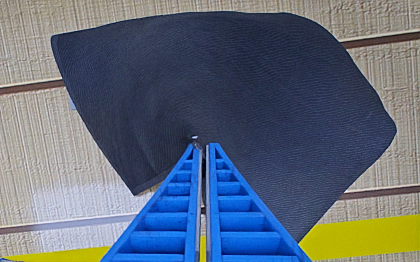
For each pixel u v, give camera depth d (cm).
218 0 22.4
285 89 20.7
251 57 19.5
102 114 21.1
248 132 21.0
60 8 23.1
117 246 9.1
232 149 20.3
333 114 21.5
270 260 8.2
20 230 25.3
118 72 19.1
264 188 23.0
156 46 18.0
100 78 20.3
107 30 20.3
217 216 9.9
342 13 22.1
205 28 18.6
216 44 18.5
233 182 11.7
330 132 22.0
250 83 20.0
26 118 24.2
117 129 20.4
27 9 23.2
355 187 23.5
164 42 18.0
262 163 22.4
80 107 22.4
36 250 25.4
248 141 21.2
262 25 19.3
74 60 21.3
